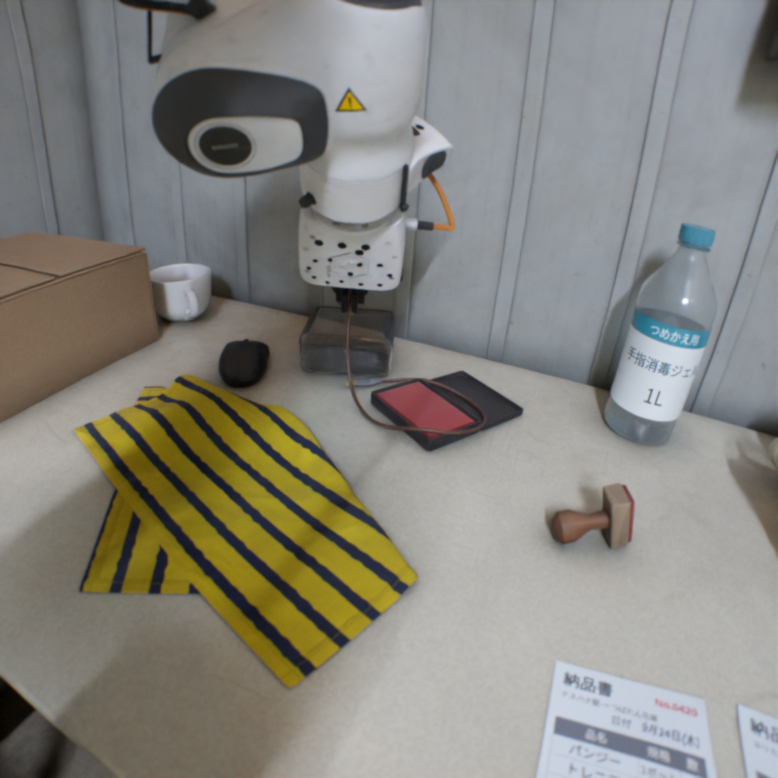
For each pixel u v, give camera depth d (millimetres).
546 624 320
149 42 263
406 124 303
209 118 251
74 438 472
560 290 623
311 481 437
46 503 387
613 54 471
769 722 248
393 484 448
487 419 546
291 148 284
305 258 453
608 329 613
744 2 399
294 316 789
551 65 505
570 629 316
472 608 332
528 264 627
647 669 285
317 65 248
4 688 849
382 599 334
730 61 424
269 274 814
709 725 249
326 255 444
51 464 432
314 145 289
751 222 483
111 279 581
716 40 422
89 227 916
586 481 462
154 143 795
